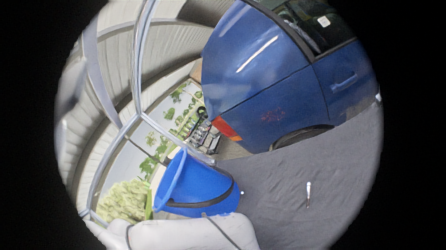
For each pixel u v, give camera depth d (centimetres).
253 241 5.7
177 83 401.7
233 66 43.9
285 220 13.0
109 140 134.7
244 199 28.2
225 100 59.4
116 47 46.7
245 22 26.6
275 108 44.1
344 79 13.8
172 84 363.4
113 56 51.4
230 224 7.5
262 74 38.2
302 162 20.6
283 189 20.4
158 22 59.9
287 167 24.0
